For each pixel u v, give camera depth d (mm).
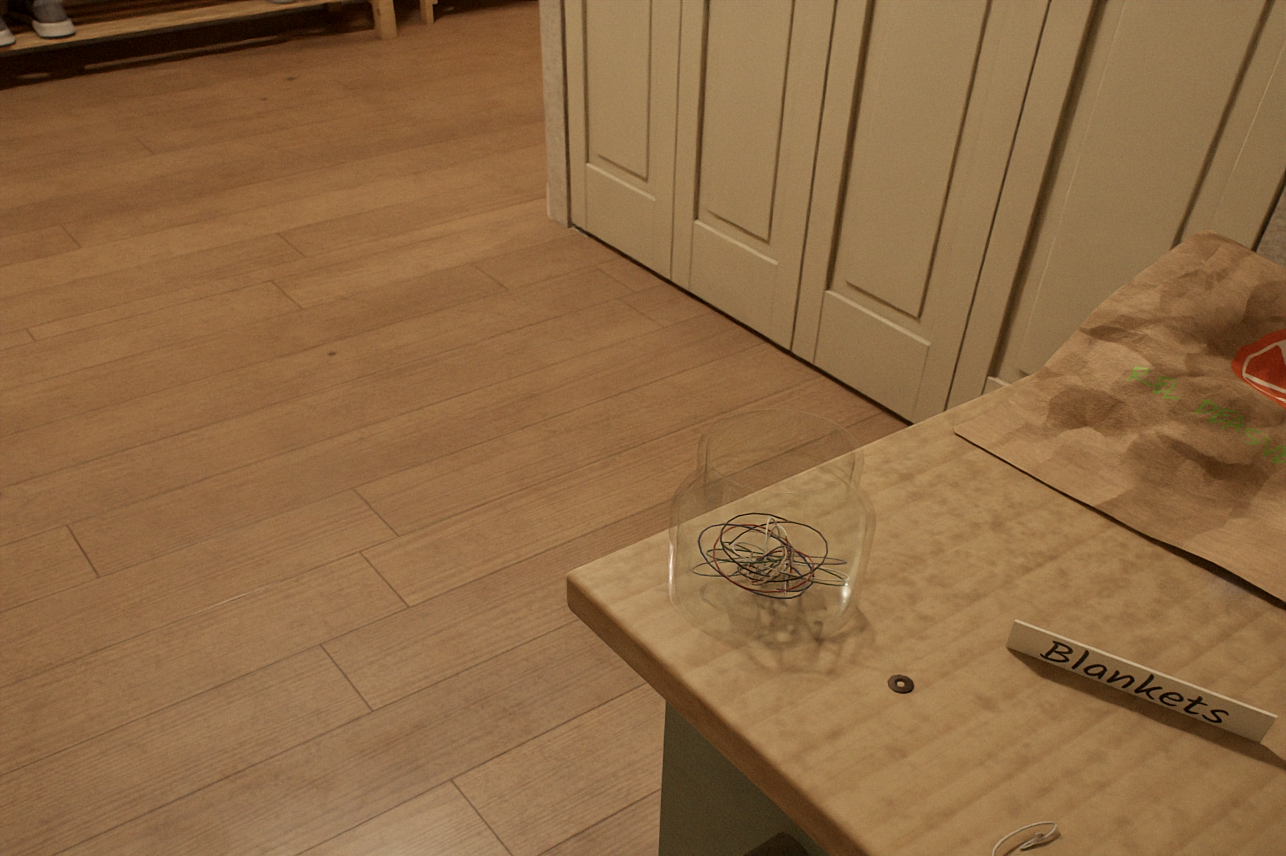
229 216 2220
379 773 1173
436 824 1125
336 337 1862
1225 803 314
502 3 3415
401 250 2114
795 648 359
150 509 1506
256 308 1935
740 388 1757
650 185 1943
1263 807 313
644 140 1894
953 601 377
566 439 1644
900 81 1419
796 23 1520
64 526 1477
